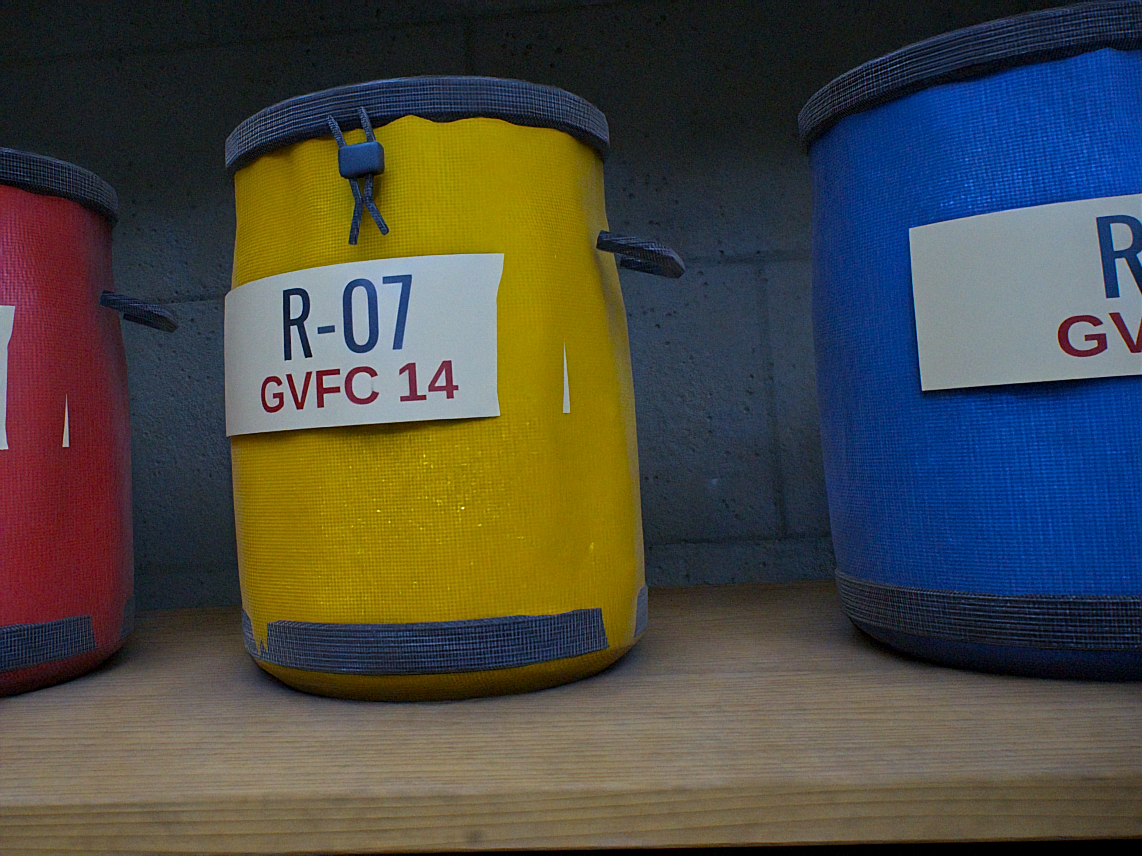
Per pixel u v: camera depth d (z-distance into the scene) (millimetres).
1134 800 315
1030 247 426
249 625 501
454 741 392
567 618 456
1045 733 359
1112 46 425
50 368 531
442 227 460
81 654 540
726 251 850
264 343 482
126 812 348
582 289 483
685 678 472
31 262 535
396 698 459
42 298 534
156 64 916
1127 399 411
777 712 406
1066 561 419
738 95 858
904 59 464
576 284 480
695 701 430
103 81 920
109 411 572
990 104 445
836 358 505
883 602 477
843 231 500
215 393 887
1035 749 342
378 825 339
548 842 333
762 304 846
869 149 486
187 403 889
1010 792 319
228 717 450
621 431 489
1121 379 412
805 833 325
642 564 513
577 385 472
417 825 338
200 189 902
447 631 442
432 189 463
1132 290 411
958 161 450
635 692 451
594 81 873
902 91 467
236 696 490
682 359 846
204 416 887
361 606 455
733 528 832
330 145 477
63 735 436
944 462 447
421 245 458
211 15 917
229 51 909
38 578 519
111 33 923
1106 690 409
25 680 519
